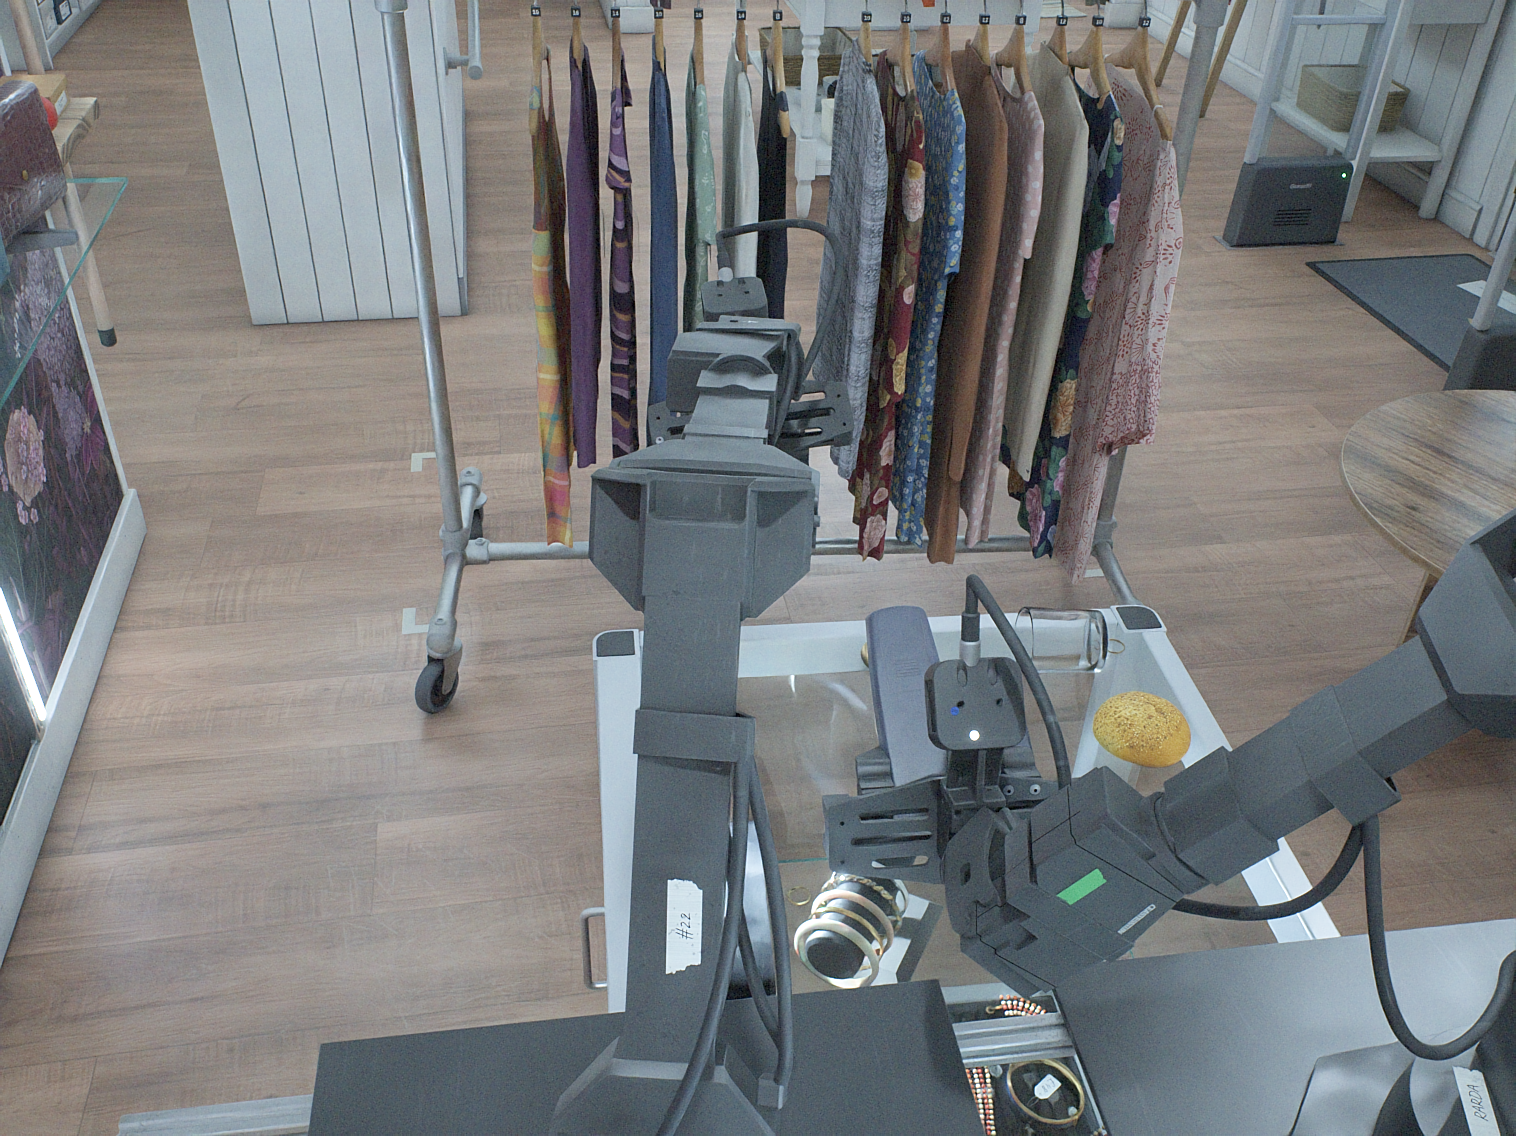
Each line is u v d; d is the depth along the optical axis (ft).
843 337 7.311
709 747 1.873
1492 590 1.756
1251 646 8.750
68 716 7.540
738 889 1.833
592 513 1.936
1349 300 13.333
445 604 7.895
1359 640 8.844
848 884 3.751
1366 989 2.856
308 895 6.809
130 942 6.536
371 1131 2.512
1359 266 14.009
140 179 14.833
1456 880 7.168
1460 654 1.731
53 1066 5.978
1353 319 12.968
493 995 6.363
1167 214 6.679
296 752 7.640
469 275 13.063
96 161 15.240
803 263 13.595
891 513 9.886
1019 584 9.219
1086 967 2.089
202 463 10.106
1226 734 8.047
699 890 1.921
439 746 7.722
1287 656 8.679
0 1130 5.723
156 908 6.708
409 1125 2.524
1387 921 6.923
